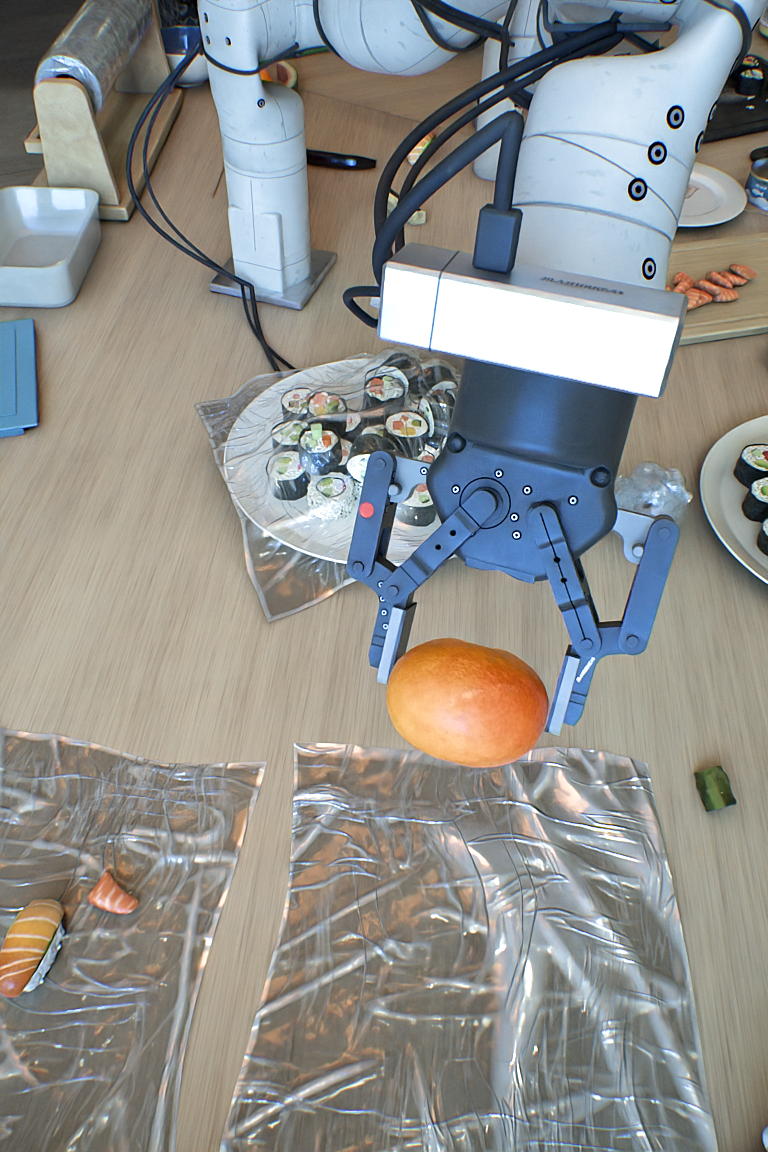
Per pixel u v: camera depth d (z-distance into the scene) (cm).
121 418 96.6
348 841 66.6
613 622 41.1
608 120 34.7
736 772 70.8
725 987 60.5
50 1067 56.8
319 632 78.9
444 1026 58.7
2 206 274.8
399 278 28.1
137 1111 55.3
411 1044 57.9
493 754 39.1
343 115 144.8
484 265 28.0
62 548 84.6
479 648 40.1
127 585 81.9
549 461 37.6
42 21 370.1
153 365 102.6
